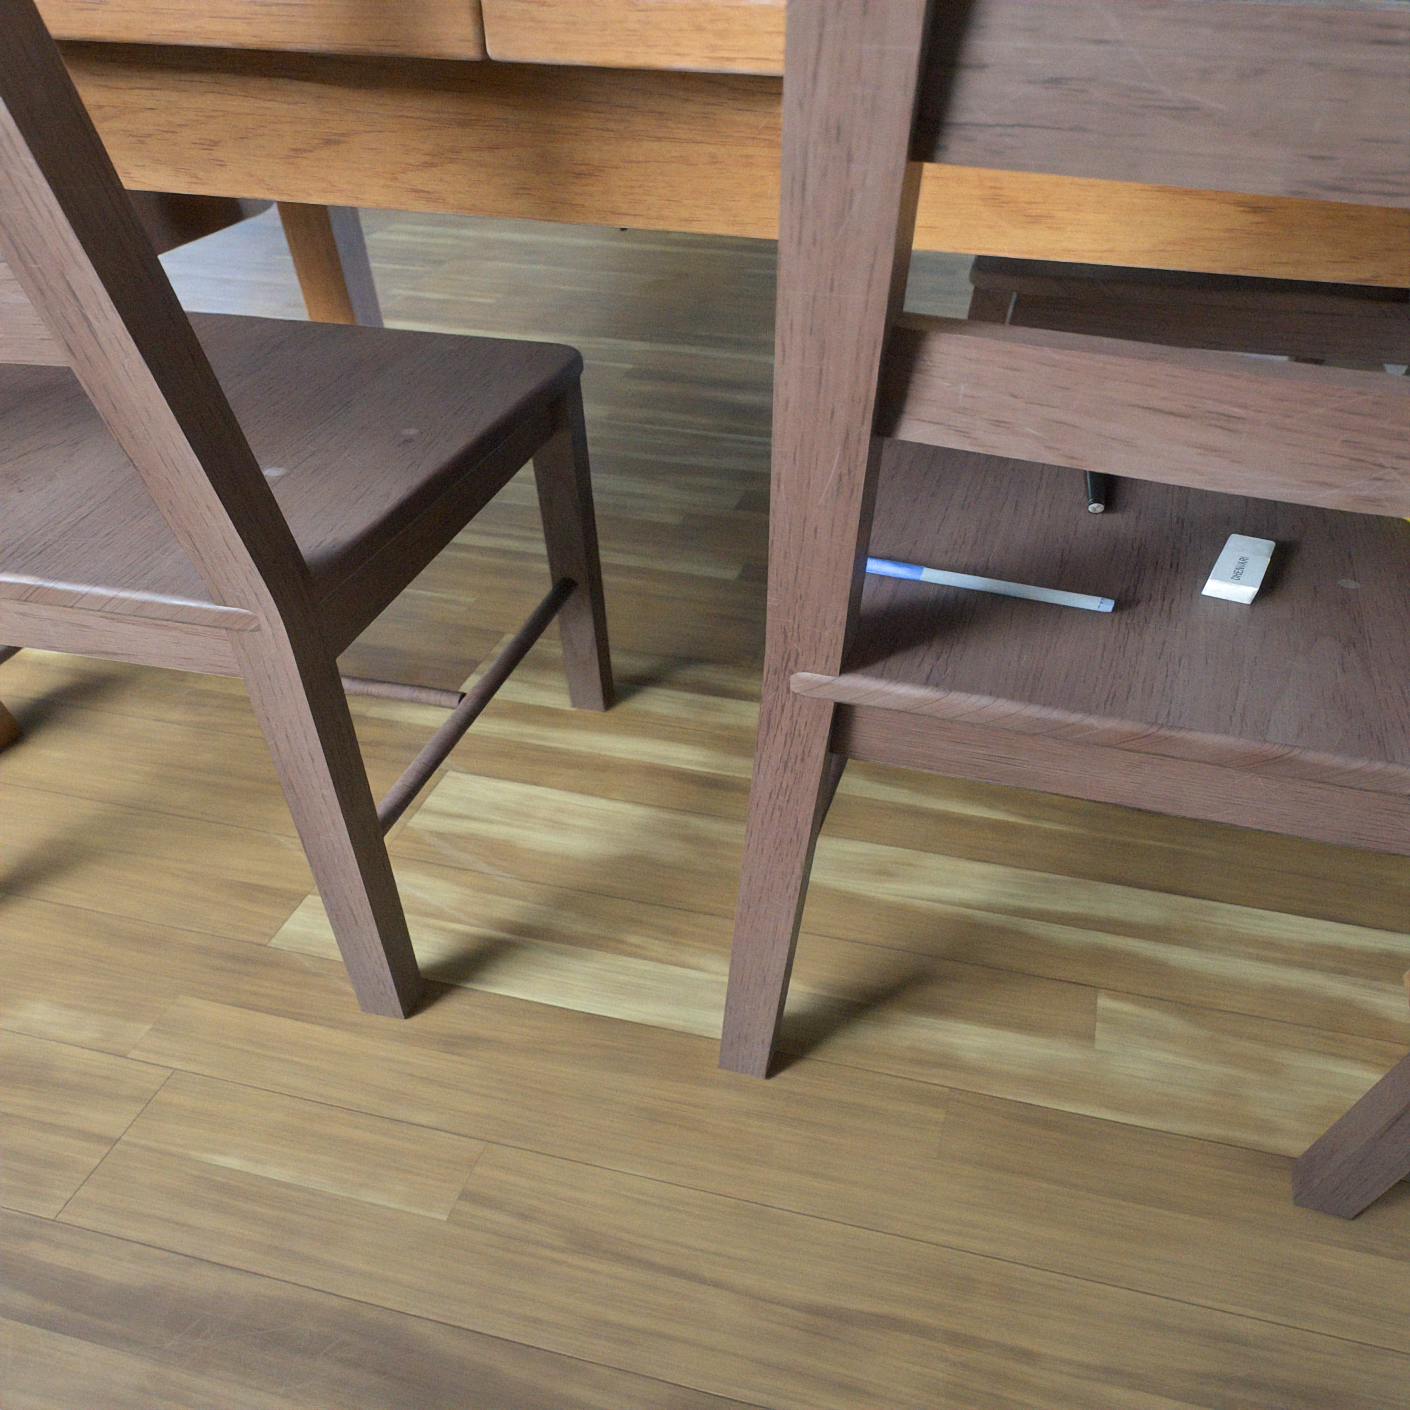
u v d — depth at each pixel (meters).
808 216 0.326
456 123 0.489
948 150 0.307
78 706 1.131
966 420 0.381
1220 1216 0.722
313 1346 0.654
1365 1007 0.854
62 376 0.779
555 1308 0.672
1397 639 0.537
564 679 1.177
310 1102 0.780
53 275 0.393
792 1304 0.676
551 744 1.092
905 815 1.018
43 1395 0.631
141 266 0.407
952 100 0.297
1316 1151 0.718
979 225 0.471
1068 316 1.033
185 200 1.263
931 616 0.549
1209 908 0.933
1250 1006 0.854
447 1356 0.650
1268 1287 0.687
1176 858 0.979
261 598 0.539
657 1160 0.748
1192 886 0.952
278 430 0.712
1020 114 0.294
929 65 0.293
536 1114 0.774
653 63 0.397
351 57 0.478
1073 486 0.662
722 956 0.886
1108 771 0.522
